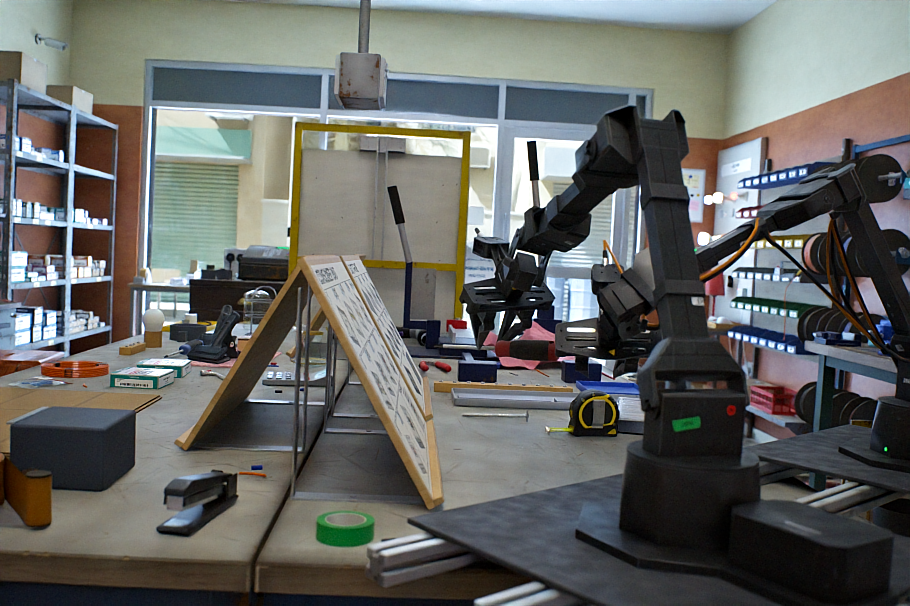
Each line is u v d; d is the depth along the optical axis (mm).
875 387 4108
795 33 5173
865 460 1137
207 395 1621
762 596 655
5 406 1371
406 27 6202
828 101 4718
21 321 4727
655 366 778
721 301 6141
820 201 1079
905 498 3063
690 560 708
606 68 6300
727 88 6315
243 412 1475
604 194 1032
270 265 4579
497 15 6193
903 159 3947
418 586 786
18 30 5253
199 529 857
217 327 2381
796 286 4933
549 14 6097
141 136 6151
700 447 777
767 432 5340
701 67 6339
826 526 669
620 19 6121
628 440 1404
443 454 1242
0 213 4368
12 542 785
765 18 5644
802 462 1133
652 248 842
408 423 1124
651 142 870
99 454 959
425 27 6209
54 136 5899
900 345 1171
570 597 670
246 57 6150
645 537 757
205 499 891
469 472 1146
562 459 1247
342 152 3316
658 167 862
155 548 795
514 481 1110
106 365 1814
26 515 820
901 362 1201
